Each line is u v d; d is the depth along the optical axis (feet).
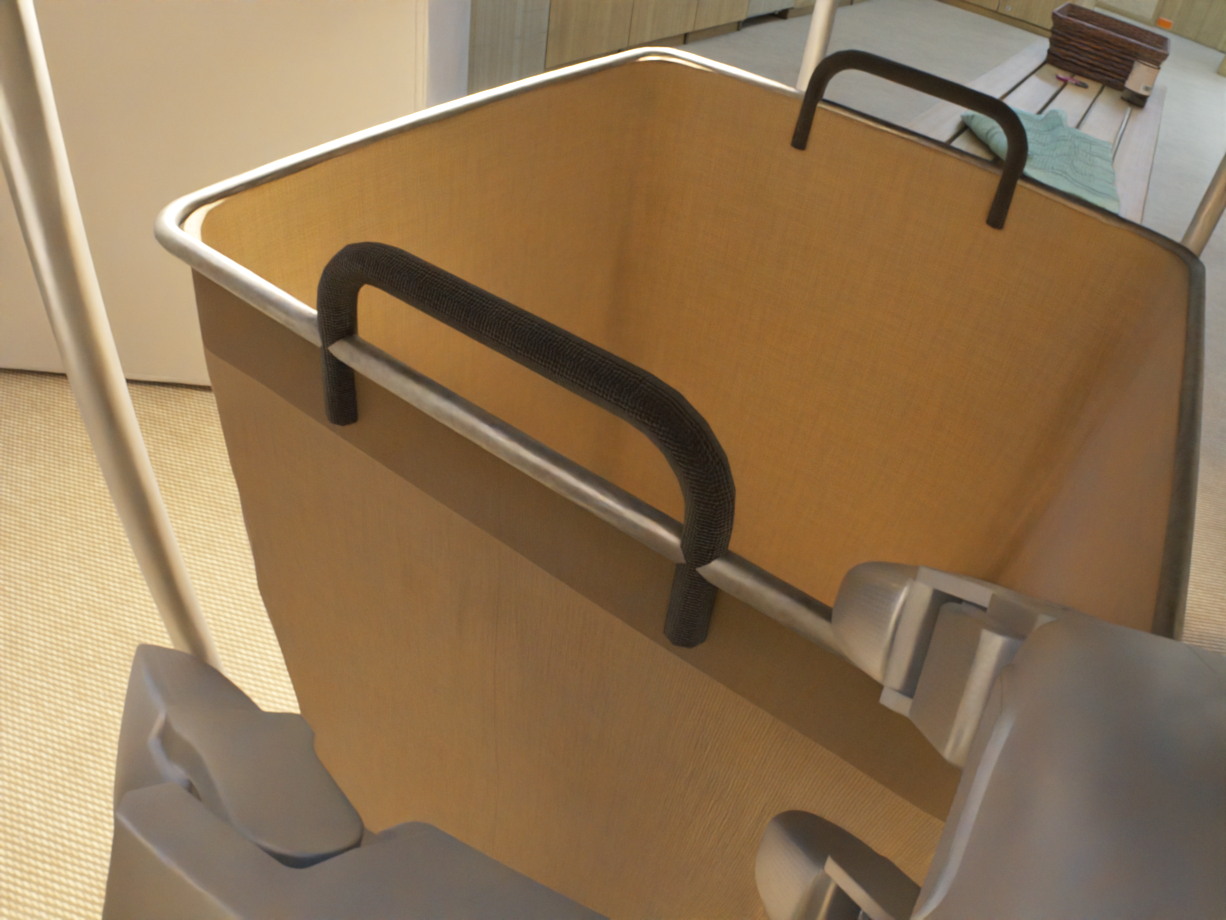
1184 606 0.651
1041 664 0.228
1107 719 0.174
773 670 0.678
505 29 7.159
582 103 1.566
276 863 0.177
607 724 0.882
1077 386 1.541
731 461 2.188
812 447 2.022
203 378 3.925
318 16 2.844
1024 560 1.696
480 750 1.147
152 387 3.950
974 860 0.167
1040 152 4.076
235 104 3.046
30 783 2.376
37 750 2.466
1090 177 3.914
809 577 2.224
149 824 0.173
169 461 3.588
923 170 1.527
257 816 0.193
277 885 0.169
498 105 1.364
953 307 1.635
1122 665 0.206
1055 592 1.160
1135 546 0.850
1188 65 17.592
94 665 2.755
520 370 1.861
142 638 2.882
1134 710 0.176
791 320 1.871
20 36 0.793
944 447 1.810
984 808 0.190
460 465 0.791
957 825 0.208
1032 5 15.499
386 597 1.039
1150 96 6.138
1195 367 0.979
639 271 2.024
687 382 2.150
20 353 3.782
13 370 3.895
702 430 0.586
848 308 1.773
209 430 3.778
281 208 1.089
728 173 1.779
